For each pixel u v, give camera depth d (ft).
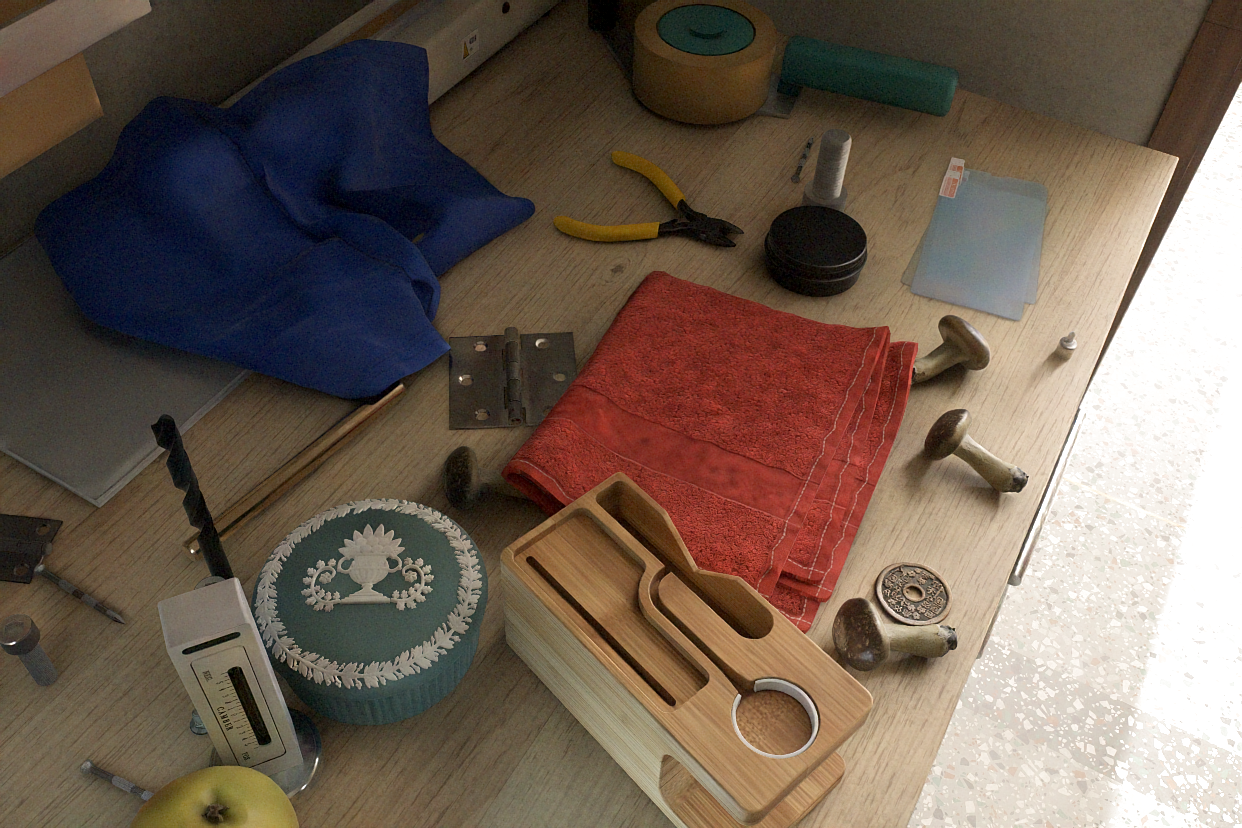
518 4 3.002
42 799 1.647
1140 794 4.806
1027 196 2.699
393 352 2.182
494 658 1.825
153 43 2.632
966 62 3.129
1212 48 2.761
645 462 2.049
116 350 2.228
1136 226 2.636
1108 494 5.896
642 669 1.581
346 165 2.494
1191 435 6.194
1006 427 2.199
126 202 2.324
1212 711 5.078
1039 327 2.393
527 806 1.664
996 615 2.670
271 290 2.259
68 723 1.727
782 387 2.186
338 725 1.739
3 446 2.059
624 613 1.632
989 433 2.187
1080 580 5.529
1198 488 5.944
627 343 2.230
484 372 2.243
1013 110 2.945
